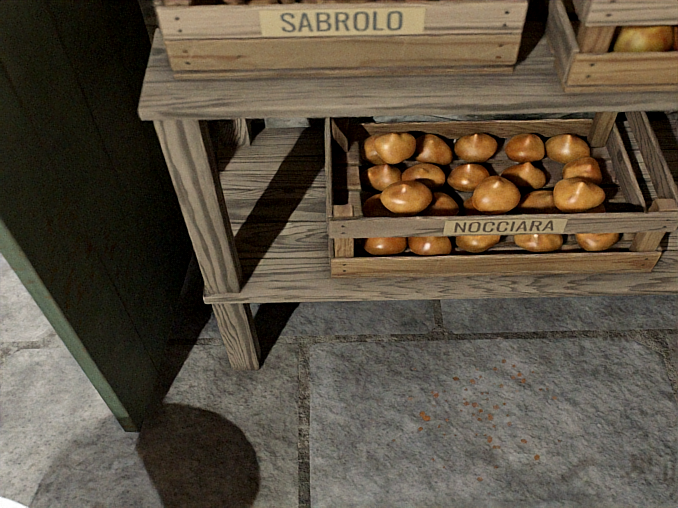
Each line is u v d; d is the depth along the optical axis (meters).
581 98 0.890
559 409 1.426
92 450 1.384
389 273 1.246
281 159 1.436
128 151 1.216
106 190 1.138
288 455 1.374
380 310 1.568
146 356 1.384
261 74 0.912
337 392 1.452
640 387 1.453
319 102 0.890
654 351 1.502
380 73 0.914
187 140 0.941
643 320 1.548
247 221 1.342
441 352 1.505
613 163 1.396
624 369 1.478
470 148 1.374
